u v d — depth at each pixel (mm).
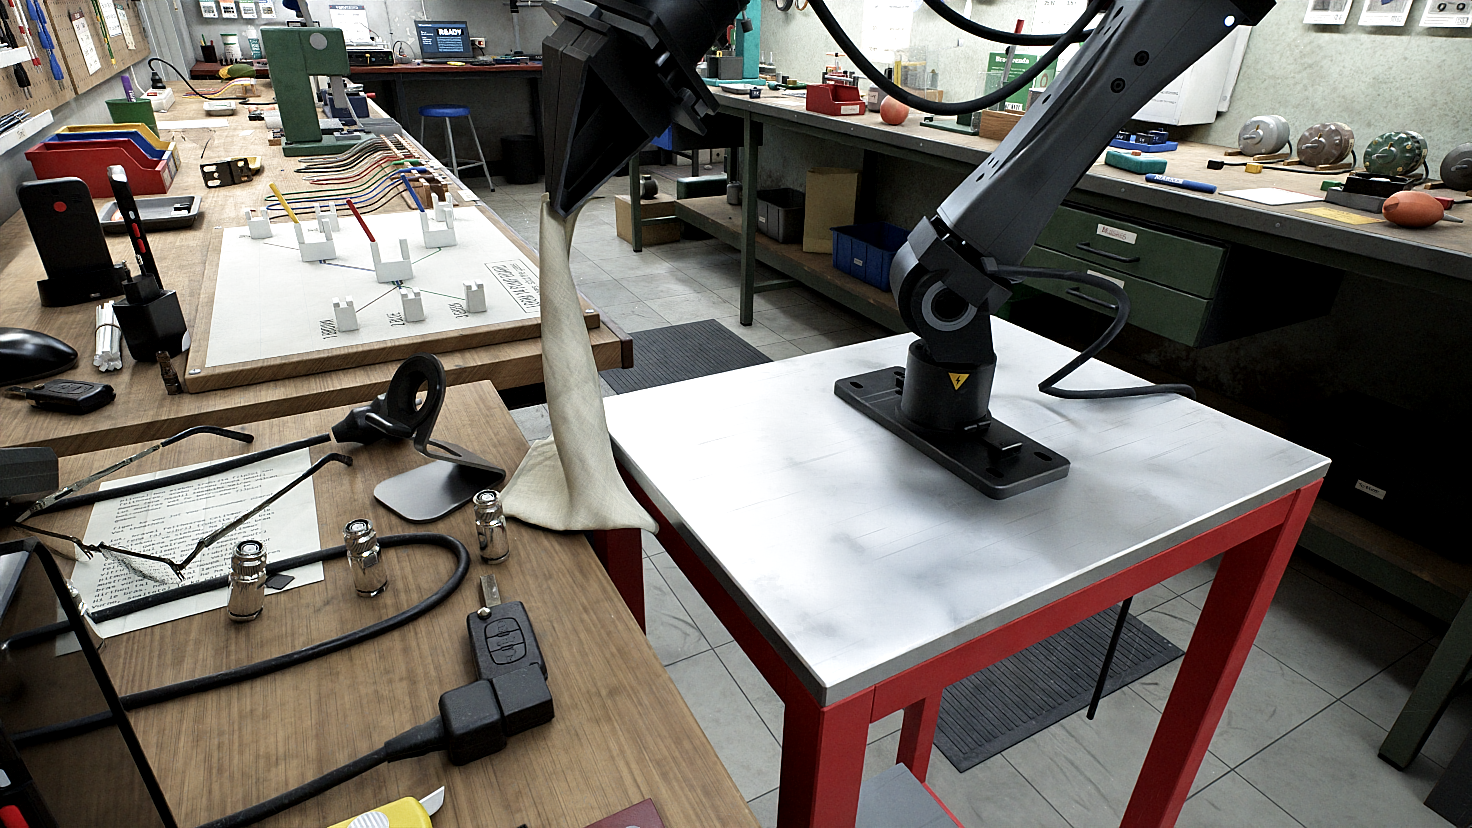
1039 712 1432
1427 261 1136
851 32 3135
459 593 442
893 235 3023
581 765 344
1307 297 1615
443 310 797
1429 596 1453
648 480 538
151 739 352
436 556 471
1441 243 1148
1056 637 1605
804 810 428
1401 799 1292
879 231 3072
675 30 445
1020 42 545
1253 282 1490
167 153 1424
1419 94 1613
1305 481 572
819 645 401
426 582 450
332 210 1045
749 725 1398
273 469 552
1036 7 2364
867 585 443
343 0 4850
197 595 435
